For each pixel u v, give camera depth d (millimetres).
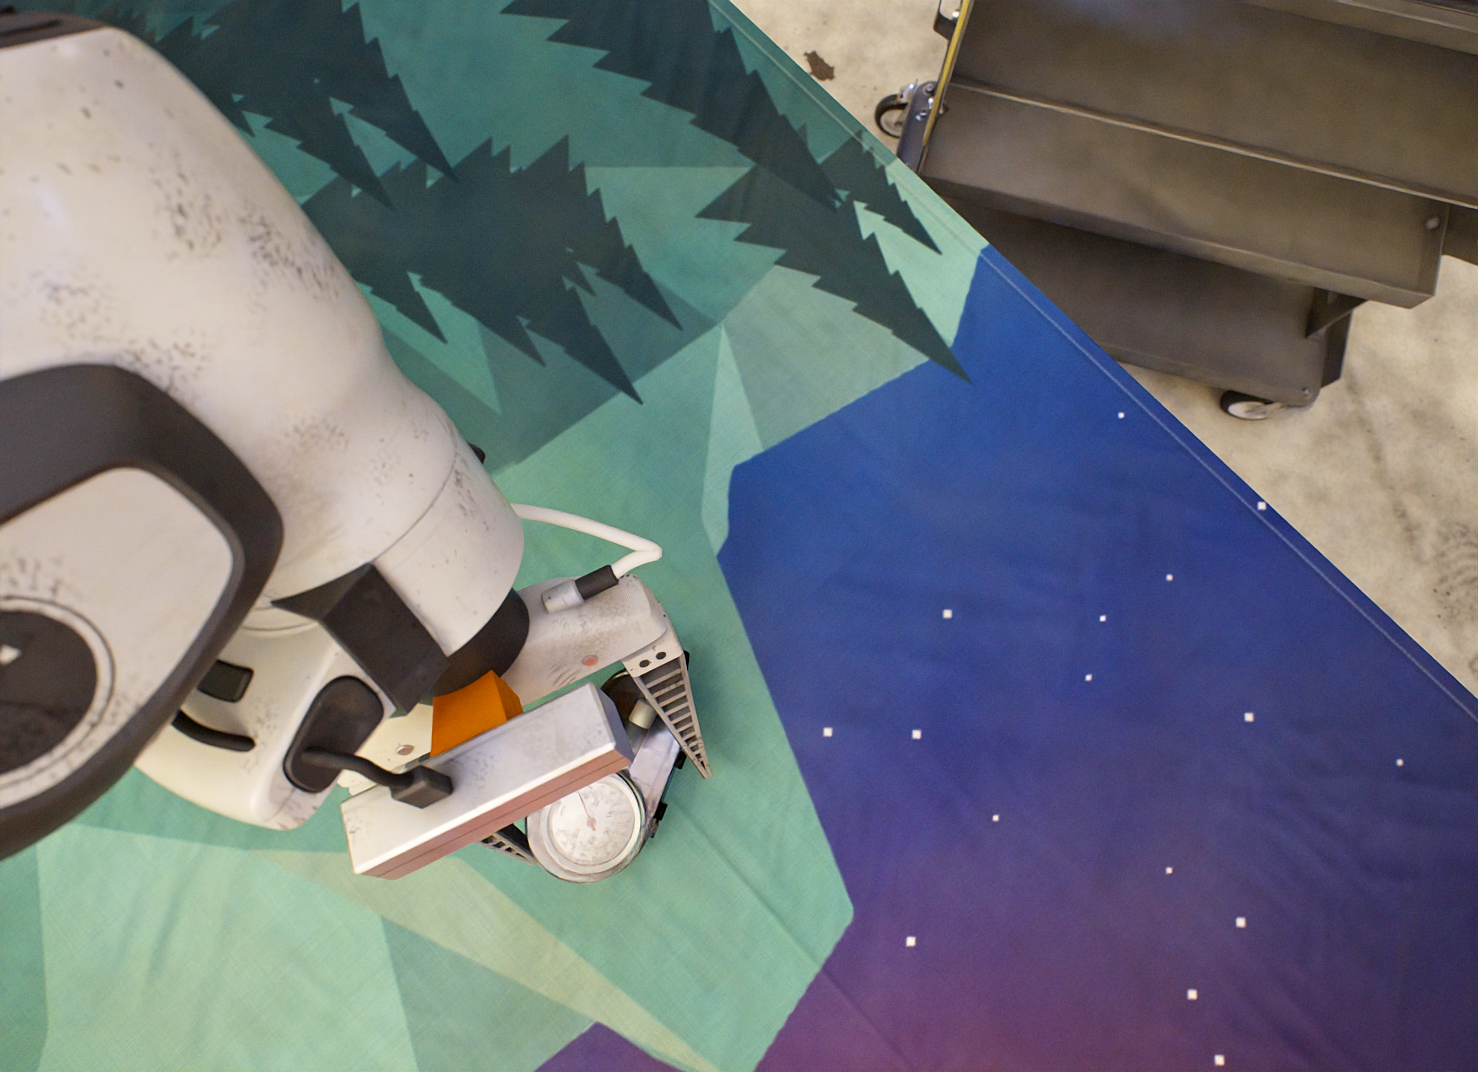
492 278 501
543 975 437
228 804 218
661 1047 430
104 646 159
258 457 193
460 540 247
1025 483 475
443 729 280
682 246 502
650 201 508
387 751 315
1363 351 1405
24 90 147
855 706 457
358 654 224
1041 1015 430
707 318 495
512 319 497
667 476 480
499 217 508
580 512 477
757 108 517
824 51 1514
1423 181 906
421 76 524
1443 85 924
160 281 168
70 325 159
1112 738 452
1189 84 930
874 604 466
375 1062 431
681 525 475
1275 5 701
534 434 485
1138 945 434
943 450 479
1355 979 430
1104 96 929
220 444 182
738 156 512
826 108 516
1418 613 1332
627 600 327
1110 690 456
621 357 492
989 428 481
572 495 479
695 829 448
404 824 260
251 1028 435
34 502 145
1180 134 883
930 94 1357
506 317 497
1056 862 442
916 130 1346
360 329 213
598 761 267
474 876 446
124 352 167
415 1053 432
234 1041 434
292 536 208
